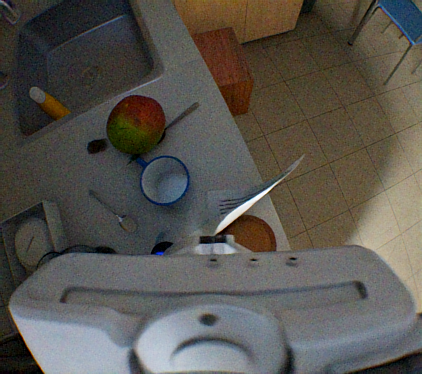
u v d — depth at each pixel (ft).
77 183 1.639
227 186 1.572
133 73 2.394
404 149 4.527
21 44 2.016
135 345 0.278
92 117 1.719
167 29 1.821
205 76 1.716
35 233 1.462
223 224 1.297
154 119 1.335
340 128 4.690
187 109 1.665
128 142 1.254
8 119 1.790
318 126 4.723
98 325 0.241
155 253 1.350
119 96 1.733
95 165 1.652
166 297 0.351
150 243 1.540
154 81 1.735
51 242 1.472
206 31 4.141
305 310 0.290
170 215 1.563
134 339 0.257
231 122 1.642
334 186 4.503
